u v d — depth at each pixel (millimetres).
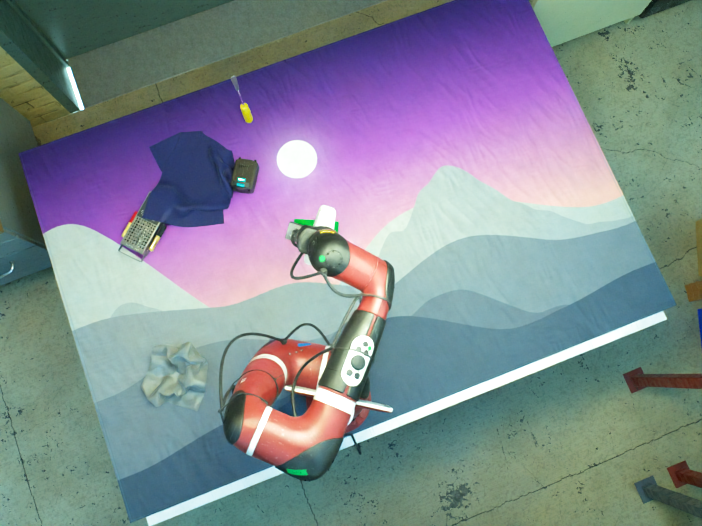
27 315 2674
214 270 1980
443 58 2119
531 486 2549
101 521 2519
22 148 2501
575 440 2583
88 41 2825
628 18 2826
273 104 2086
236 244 1996
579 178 2041
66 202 2020
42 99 2663
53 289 2695
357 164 2047
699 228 2722
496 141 2064
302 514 2526
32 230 2287
